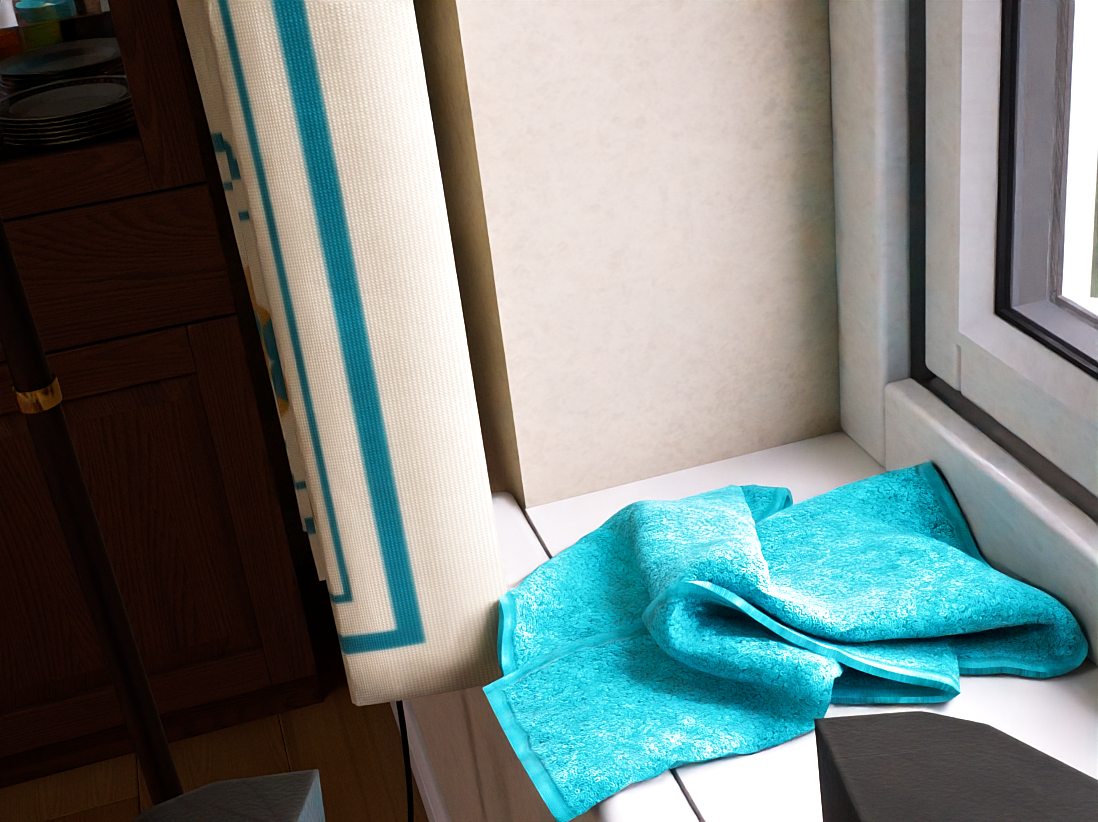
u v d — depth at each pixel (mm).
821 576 664
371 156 594
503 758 1122
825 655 609
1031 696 613
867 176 725
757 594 617
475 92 694
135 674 983
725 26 716
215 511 1862
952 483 712
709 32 715
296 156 591
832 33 727
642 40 707
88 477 1792
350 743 1988
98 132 1836
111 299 1710
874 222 729
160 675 1926
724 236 762
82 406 1759
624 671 643
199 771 1970
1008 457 683
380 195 601
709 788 585
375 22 572
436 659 688
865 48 697
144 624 1893
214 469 1841
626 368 776
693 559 632
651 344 775
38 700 1899
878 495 720
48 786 1975
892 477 726
